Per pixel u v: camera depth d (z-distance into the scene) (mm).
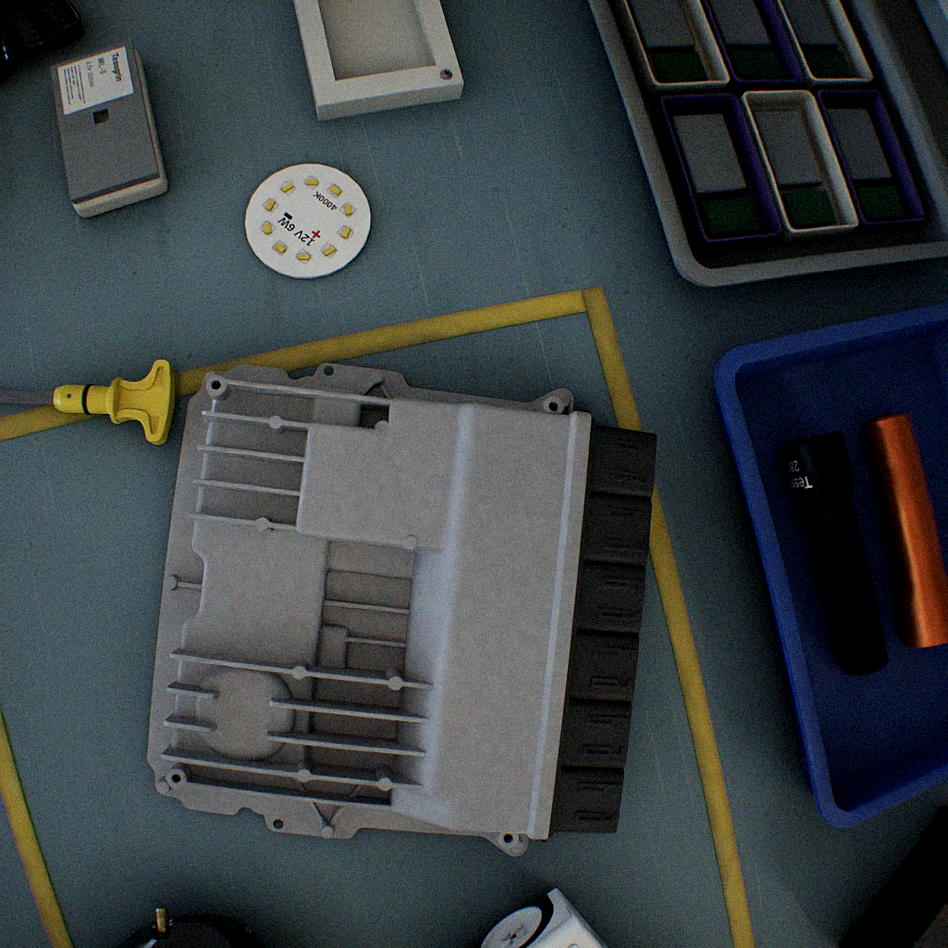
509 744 356
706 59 449
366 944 375
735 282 408
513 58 441
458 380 414
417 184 424
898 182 456
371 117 425
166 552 386
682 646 413
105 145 380
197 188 408
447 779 351
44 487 381
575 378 422
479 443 370
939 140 481
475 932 382
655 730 406
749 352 399
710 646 415
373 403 377
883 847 415
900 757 414
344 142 422
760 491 391
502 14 444
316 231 411
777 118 444
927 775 387
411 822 378
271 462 376
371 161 422
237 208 410
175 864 368
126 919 360
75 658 374
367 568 383
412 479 370
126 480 387
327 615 385
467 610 361
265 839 375
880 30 447
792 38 447
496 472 369
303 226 410
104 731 371
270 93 420
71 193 375
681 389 429
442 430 374
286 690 361
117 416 374
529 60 442
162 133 409
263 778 371
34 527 378
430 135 428
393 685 357
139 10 416
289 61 423
